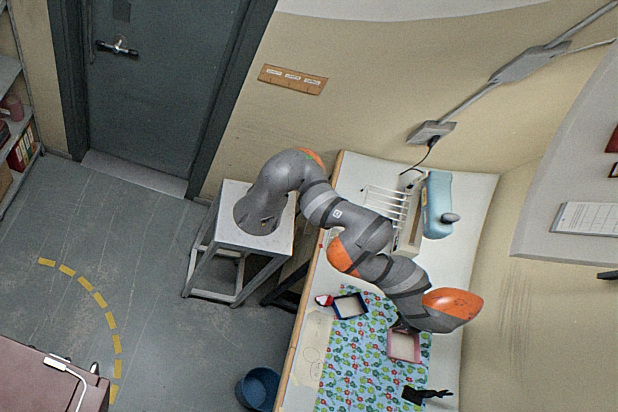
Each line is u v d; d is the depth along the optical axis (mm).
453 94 1750
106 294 2753
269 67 1834
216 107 2166
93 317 2694
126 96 2547
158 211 2986
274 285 2765
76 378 1080
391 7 1564
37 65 2404
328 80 1808
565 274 1587
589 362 1440
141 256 2855
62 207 3007
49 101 2653
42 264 2839
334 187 1993
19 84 2618
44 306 2726
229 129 2268
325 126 2012
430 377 1660
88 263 2839
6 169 2780
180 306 2716
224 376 2546
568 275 1580
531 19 1575
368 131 1957
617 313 1458
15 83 2625
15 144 2697
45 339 2643
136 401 2495
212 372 2555
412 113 1833
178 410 2474
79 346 2623
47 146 3119
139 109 2604
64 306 2724
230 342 2624
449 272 1822
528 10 1560
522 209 1400
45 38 2201
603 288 1507
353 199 1966
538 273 1643
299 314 1761
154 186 3062
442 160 1990
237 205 1915
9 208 3008
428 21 1582
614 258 1317
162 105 2497
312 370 1670
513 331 1603
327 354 1691
